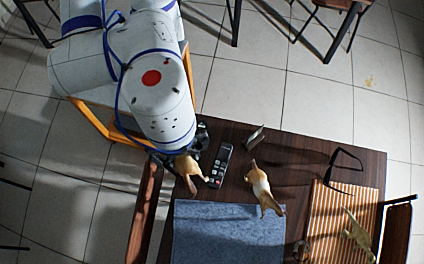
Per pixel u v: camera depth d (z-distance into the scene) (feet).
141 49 1.531
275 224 3.168
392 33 7.261
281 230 3.142
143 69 1.431
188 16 7.310
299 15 7.353
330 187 3.153
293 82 6.607
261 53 6.885
